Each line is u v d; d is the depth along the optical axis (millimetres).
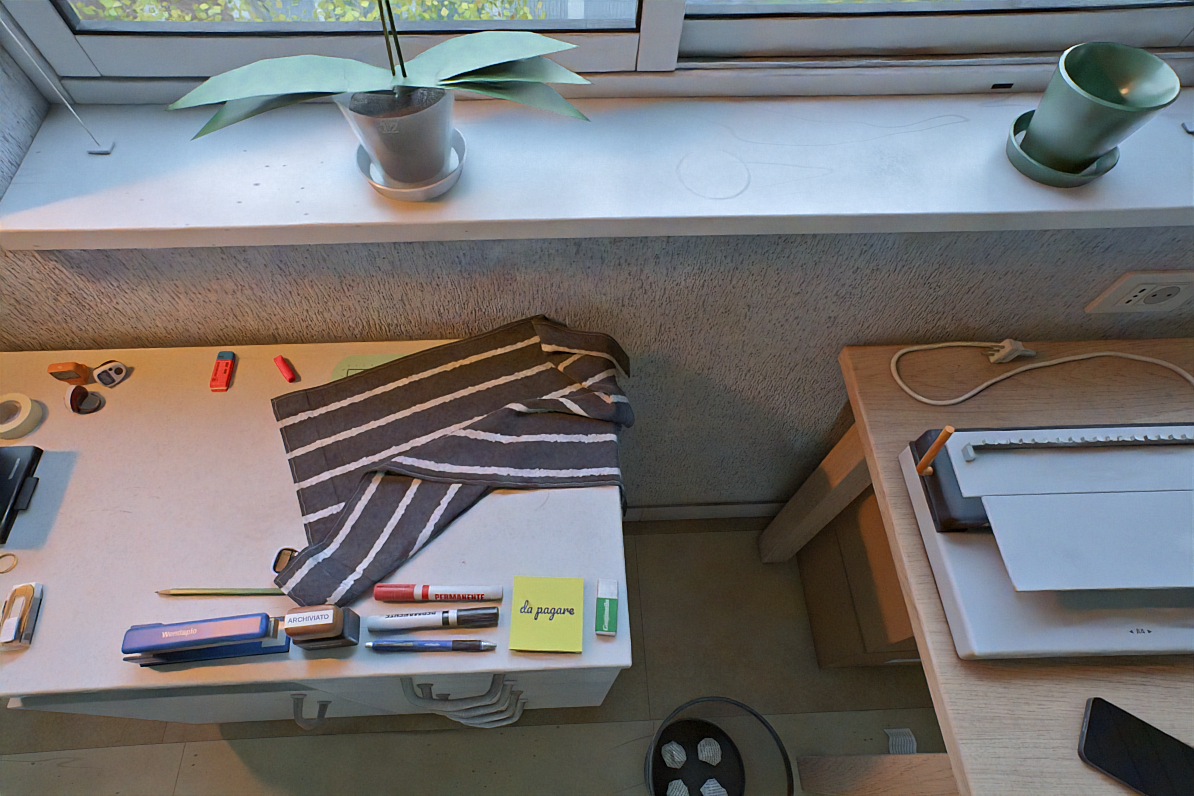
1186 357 930
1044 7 740
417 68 625
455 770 1312
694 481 1393
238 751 1322
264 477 776
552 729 1351
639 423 1143
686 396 1065
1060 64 664
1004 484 734
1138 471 744
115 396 825
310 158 725
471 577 723
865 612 1192
